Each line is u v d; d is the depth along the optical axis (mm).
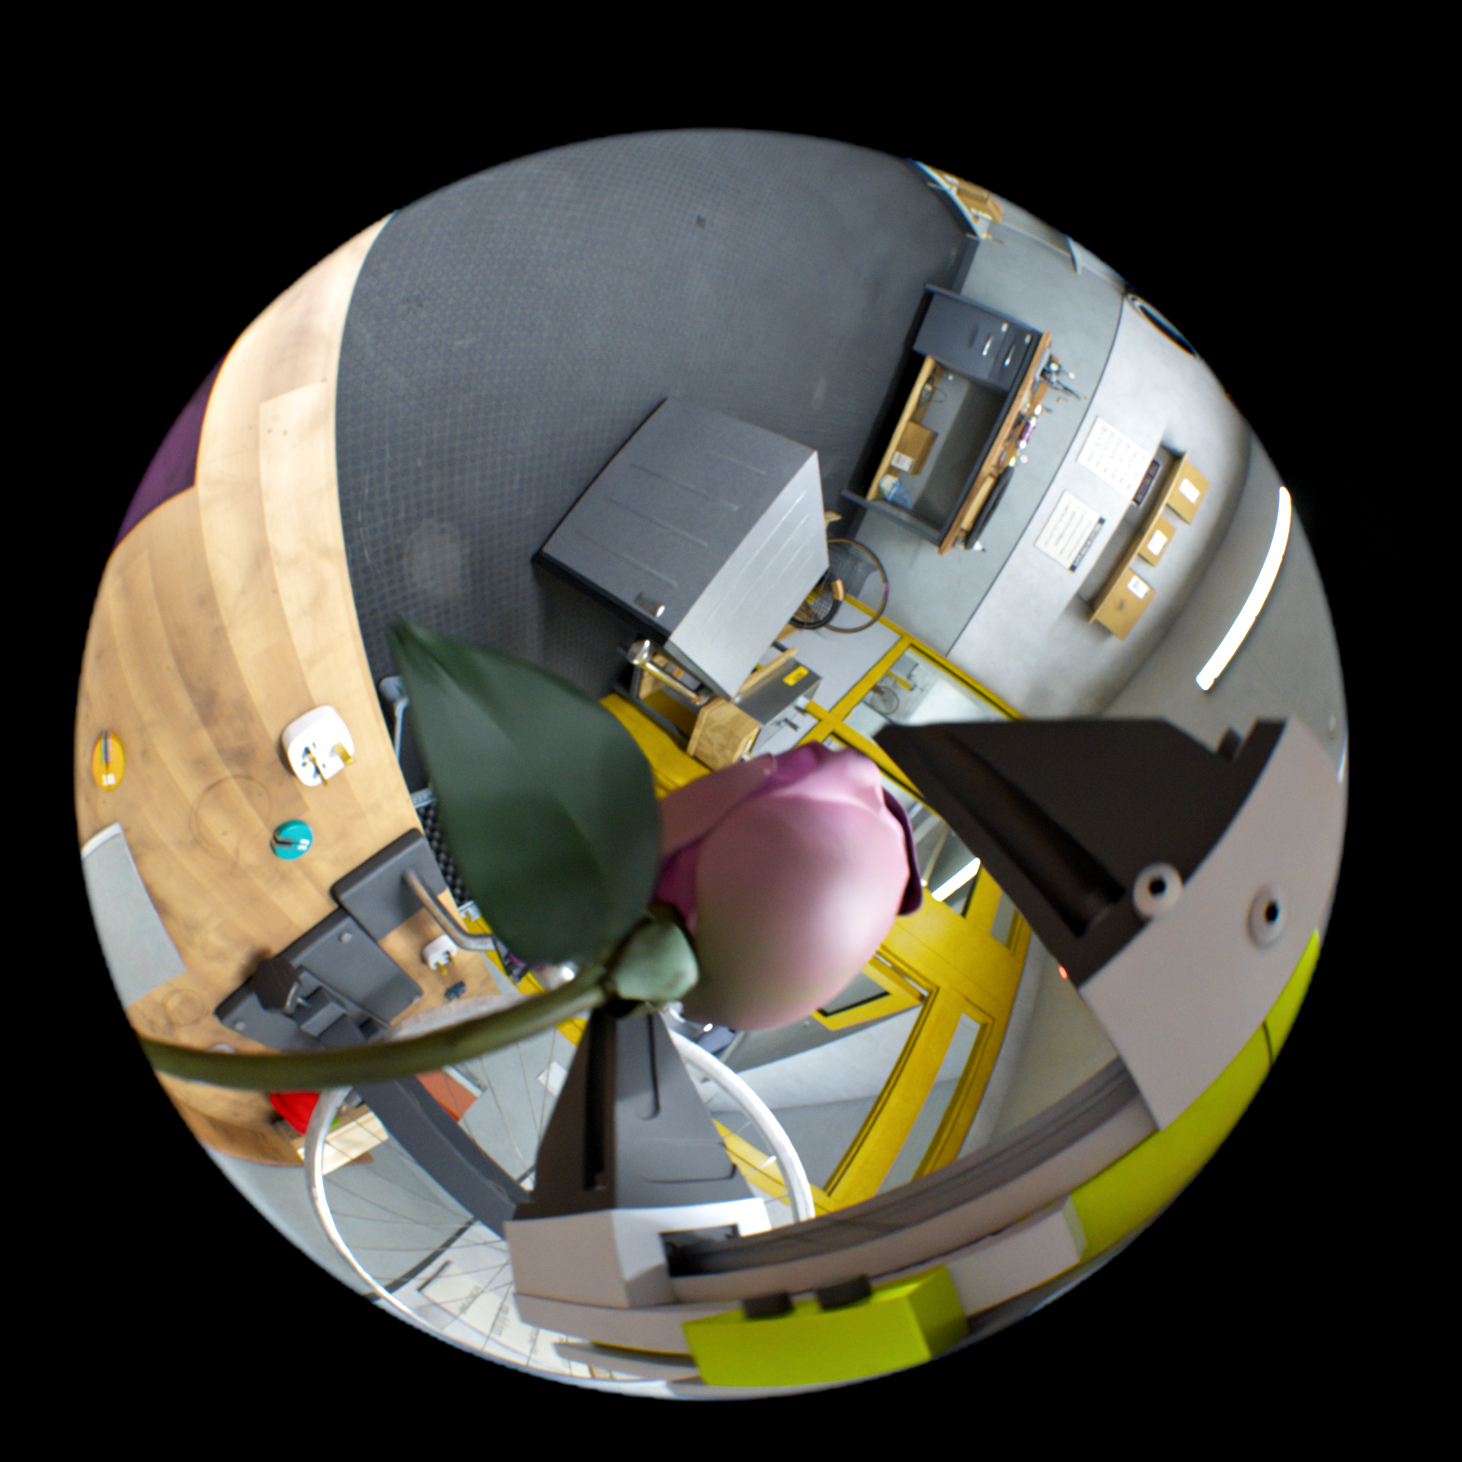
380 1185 642
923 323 1997
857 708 8166
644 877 51
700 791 93
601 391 1158
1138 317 1044
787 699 2284
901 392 2667
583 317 907
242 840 255
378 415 716
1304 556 556
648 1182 65
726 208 790
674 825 89
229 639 183
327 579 226
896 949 1841
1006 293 1762
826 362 1836
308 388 132
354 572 942
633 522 1331
